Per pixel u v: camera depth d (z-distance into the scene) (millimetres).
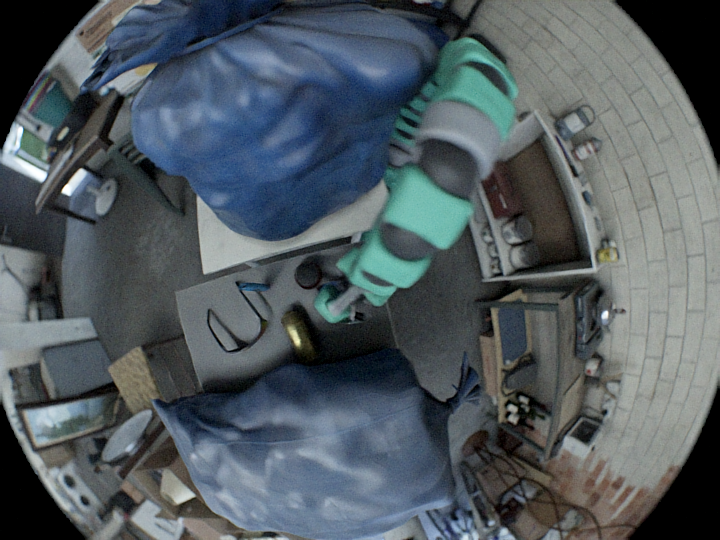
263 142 231
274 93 155
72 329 633
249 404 335
